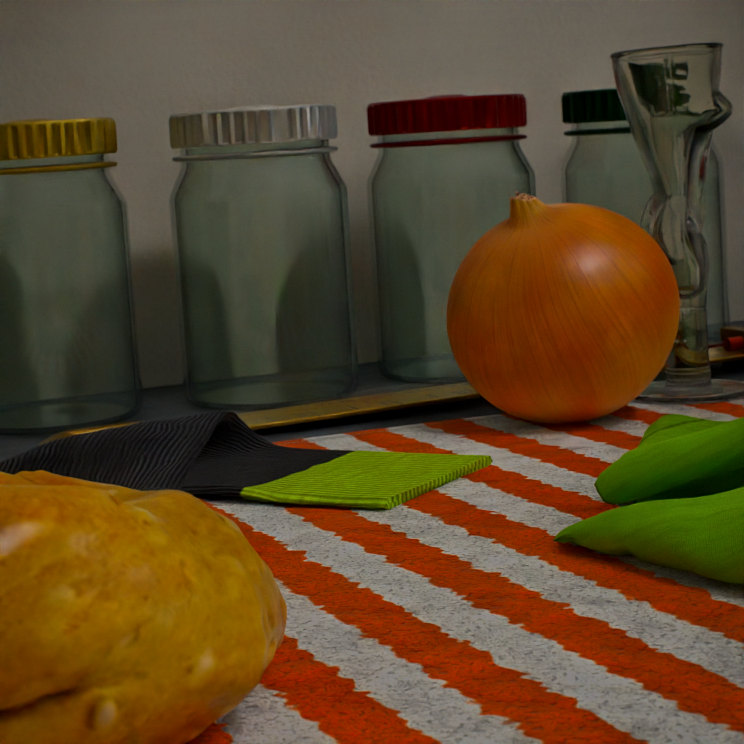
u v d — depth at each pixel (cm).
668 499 41.8
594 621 37.0
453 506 49.1
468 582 40.8
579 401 58.9
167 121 80.0
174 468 52.7
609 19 87.8
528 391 58.7
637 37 88.5
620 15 88.0
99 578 28.6
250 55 81.1
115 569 28.8
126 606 28.6
